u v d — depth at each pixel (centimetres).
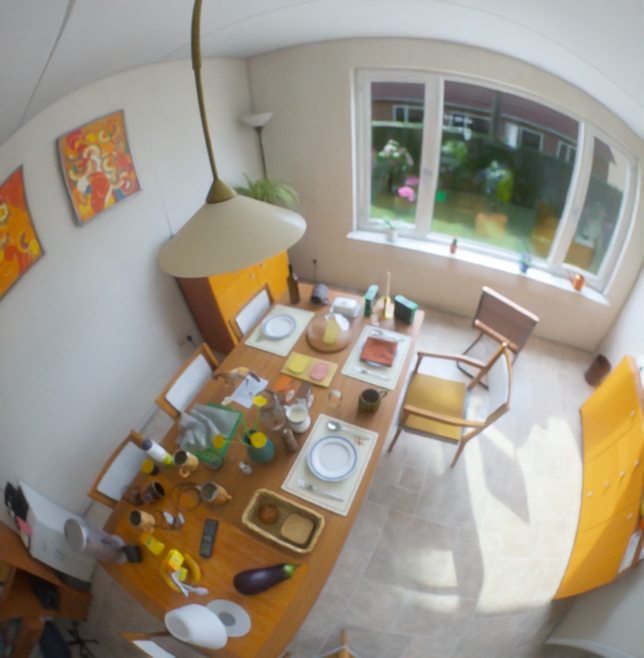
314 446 111.6
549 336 244.2
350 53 146.0
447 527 139.4
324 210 265.3
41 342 107.0
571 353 229.3
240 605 64.2
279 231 59.8
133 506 89.6
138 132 125.1
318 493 98.6
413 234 251.8
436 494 156.7
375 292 167.5
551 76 85.5
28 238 81.1
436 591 108.8
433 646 74.3
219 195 56.2
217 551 80.4
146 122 126.3
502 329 179.8
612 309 185.2
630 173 97.3
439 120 169.4
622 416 113.1
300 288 197.3
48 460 109.0
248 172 241.9
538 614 61.3
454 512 145.9
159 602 57.2
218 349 255.4
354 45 139.1
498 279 235.4
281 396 124.7
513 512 137.1
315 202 262.6
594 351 222.6
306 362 145.0
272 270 257.7
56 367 119.8
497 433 182.4
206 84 151.3
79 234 117.4
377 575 122.4
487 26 53.7
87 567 86.0
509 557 114.1
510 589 94.8
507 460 165.6
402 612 101.4
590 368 196.5
